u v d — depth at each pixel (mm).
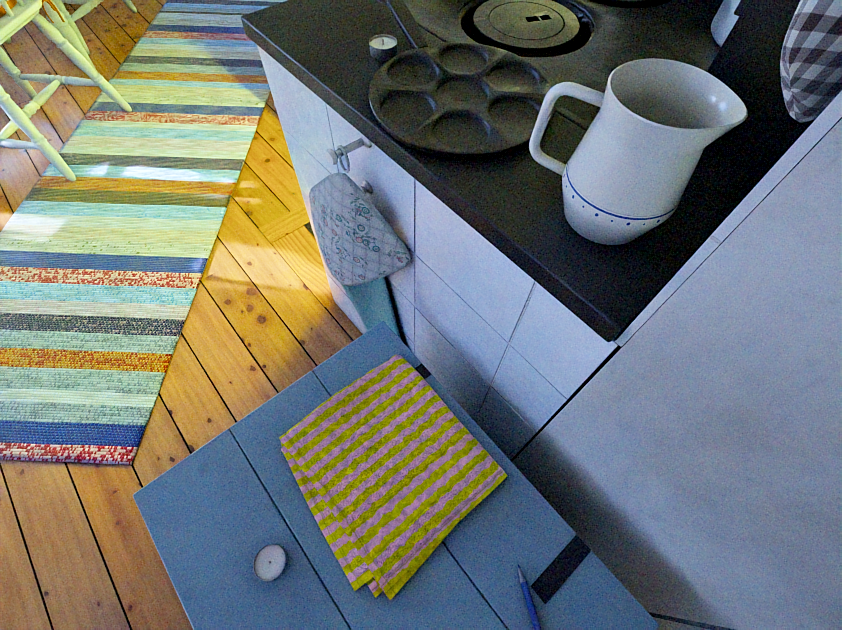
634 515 563
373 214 609
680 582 567
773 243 245
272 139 1737
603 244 422
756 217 244
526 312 492
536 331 498
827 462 296
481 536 545
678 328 332
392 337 692
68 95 1872
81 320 1283
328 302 1335
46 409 1141
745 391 316
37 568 959
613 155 343
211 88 1903
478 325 613
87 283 1353
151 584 947
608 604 510
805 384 277
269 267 1403
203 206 1532
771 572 409
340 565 526
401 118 511
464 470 571
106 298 1325
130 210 1517
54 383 1179
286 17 645
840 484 297
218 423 1134
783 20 387
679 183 350
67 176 1566
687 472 424
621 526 613
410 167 499
